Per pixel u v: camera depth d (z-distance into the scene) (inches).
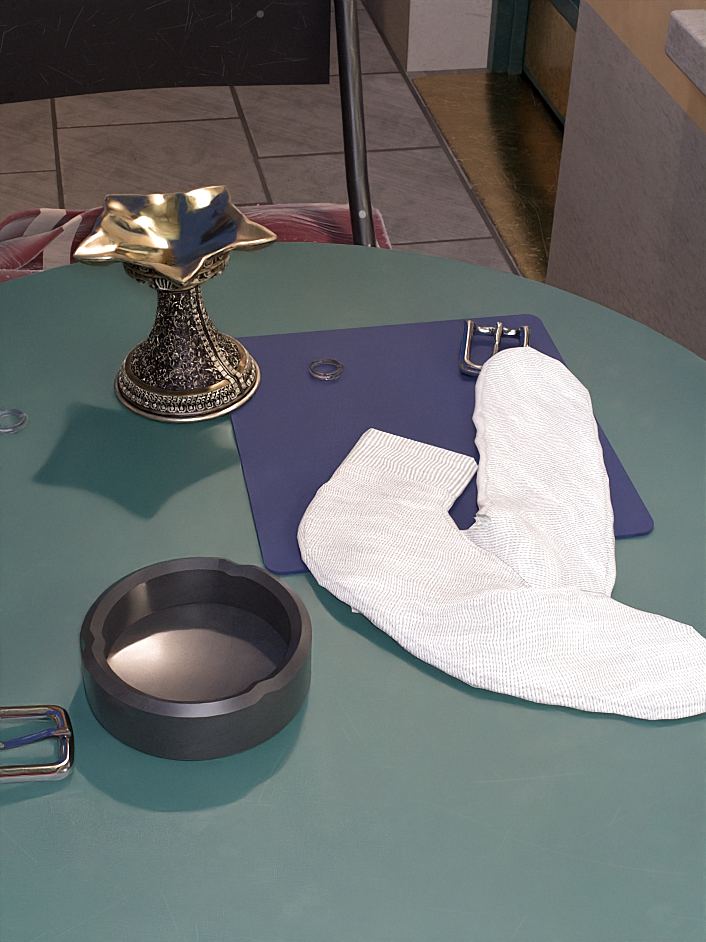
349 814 23.59
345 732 24.98
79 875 22.53
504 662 25.77
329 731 24.99
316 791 23.95
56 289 36.27
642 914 22.23
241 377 32.32
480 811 23.71
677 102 67.58
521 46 118.19
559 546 28.34
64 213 53.96
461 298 36.42
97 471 30.52
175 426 31.85
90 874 22.55
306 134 110.10
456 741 24.88
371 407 32.45
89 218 54.56
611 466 30.96
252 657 25.90
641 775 24.39
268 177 104.21
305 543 28.38
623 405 32.91
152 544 28.73
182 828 23.29
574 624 26.40
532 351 33.28
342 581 27.25
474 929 21.94
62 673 25.91
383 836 23.26
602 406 32.86
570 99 81.73
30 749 24.50
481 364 33.93
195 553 28.55
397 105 114.69
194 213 31.69
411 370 33.66
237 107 113.75
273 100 114.78
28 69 53.88
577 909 22.27
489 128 111.13
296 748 24.67
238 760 24.43
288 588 25.96
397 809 23.70
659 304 72.02
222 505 29.74
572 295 36.67
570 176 82.97
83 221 54.38
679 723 25.34
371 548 27.76
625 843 23.27
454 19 117.93
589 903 22.36
